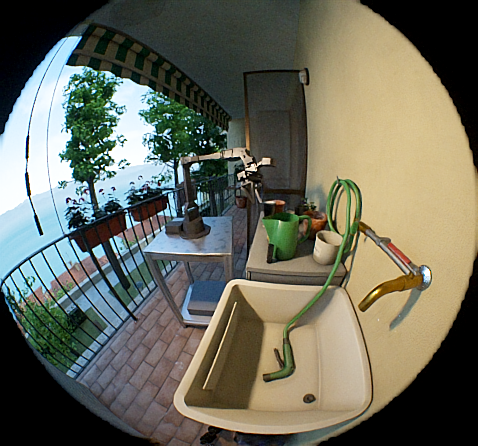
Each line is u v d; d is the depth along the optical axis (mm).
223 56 1015
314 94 709
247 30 595
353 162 418
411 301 98
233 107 2725
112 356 466
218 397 207
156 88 1014
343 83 330
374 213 303
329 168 676
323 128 690
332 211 582
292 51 828
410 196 155
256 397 203
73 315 3212
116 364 417
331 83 429
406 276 108
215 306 940
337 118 484
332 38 211
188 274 1241
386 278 206
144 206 1190
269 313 504
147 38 477
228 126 3401
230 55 1002
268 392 218
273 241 526
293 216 551
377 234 280
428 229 98
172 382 445
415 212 140
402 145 156
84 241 574
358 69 199
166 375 488
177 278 1524
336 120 499
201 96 1868
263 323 524
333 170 623
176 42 664
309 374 251
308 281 466
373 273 266
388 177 232
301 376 253
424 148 89
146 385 358
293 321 460
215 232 822
